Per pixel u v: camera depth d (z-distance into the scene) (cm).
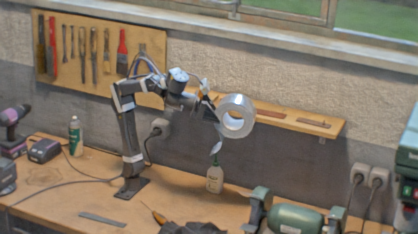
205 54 262.5
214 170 267.2
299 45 240.5
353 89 241.1
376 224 254.1
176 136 283.7
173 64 270.6
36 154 285.7
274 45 244.8
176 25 259.7
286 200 268.5
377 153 246.1
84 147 303.5
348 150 250.9
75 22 282.0
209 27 253.7
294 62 247.6
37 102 311.9
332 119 246.1
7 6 298.4
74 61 290.1
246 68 257.2
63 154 296.3
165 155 290.0
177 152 286.6
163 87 234.4
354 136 247.7
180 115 278.8
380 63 229.6
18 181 272.4
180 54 267.4
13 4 296.4
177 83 229.1
